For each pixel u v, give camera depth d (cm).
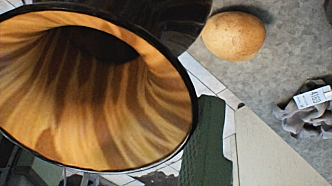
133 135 16.4
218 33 39.8
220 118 13.9
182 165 14.1
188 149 13.9
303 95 48.7
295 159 123.1
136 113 16.3
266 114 57.0
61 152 16.8
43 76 16.2
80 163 17.0
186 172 12.9
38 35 13.2
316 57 47.4
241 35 39.1
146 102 15.8
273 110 55.1
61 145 16.8
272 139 138.2
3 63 13.3
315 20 43.0
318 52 46.7
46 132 16.4
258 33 39.0
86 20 11.3
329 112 52.8
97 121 17.1
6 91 14.5
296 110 52.6
